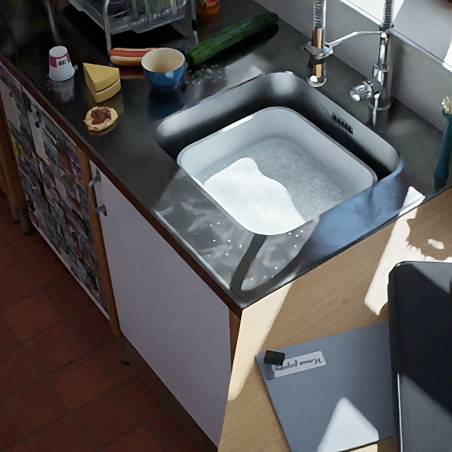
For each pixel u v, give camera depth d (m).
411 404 1.342
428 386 1.364
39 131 2.354
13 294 2.805
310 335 1.539
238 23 2.160
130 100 2.031
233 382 1.473
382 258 1.662
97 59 2.155
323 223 1.734
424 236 1.699
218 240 1.709
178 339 2.043
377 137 1.930
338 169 2.029
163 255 1.870
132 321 2.307
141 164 1.872
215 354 1.873
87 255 2.481
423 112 1.955
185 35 2.217
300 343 1.521
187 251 1.690
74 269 2.665
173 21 2.267
